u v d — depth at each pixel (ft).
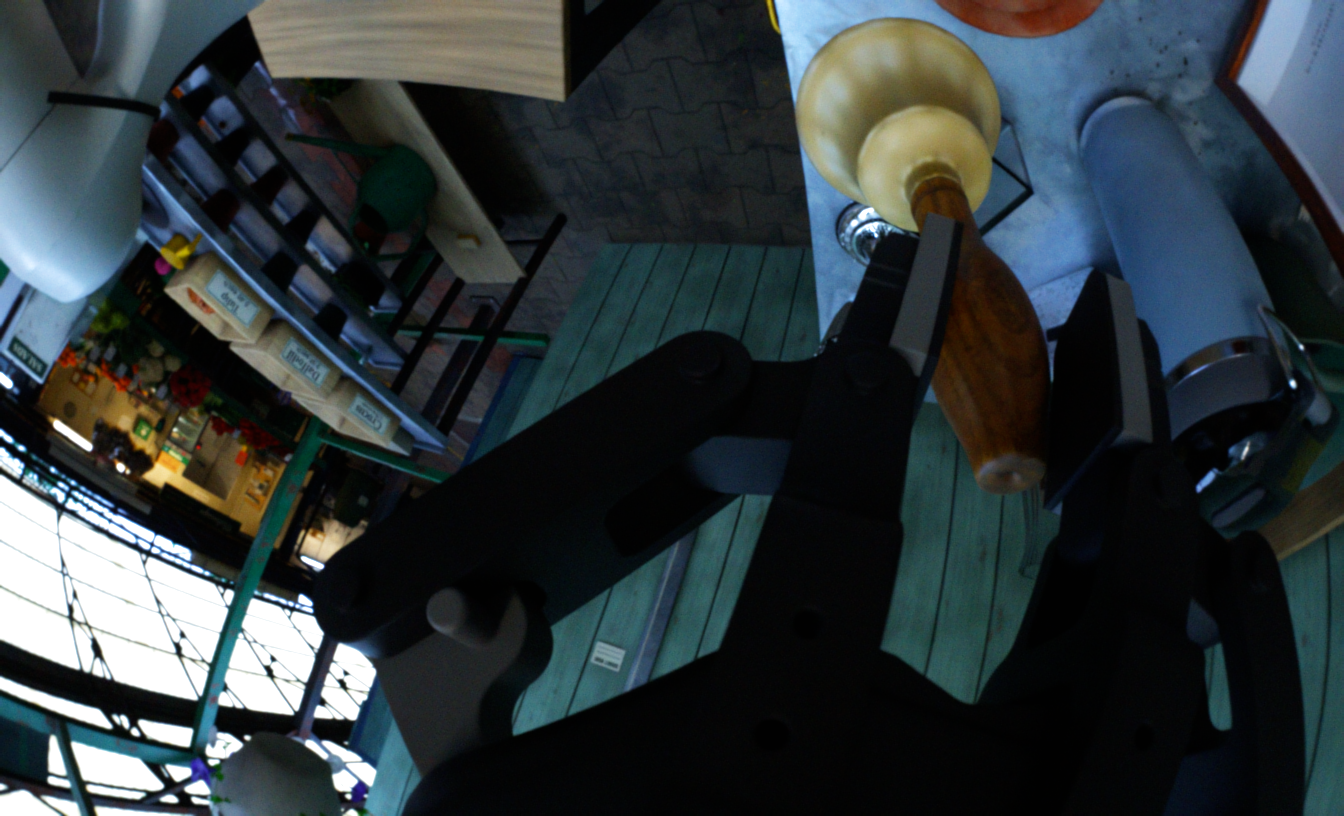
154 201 1.991
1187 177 0.498
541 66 1.298
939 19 0.735
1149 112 0.589
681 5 3.176
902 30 0.447
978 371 0.257
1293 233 0.564
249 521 24.551
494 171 5.357
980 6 0.656
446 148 5.190
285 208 4.636
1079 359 0.218
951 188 0.383
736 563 3.601
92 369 12.113
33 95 0.276
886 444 0.168
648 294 5.211
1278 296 0.542
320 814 1.938
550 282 7.001
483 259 5.198
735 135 4.135
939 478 3.452
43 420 10.219
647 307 5.121
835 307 1.604
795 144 4.016
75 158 0.433
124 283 8.689
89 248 0.547
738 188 4.658
